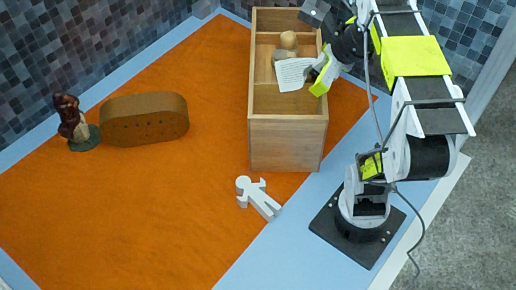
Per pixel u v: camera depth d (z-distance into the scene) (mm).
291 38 944
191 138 1036
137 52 1201
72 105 928
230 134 1046
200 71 1167
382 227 893
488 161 2029
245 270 856
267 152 928
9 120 992
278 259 869
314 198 949
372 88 1135
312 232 903
